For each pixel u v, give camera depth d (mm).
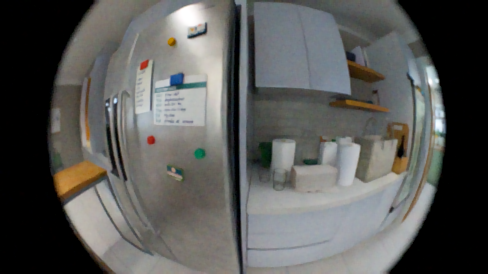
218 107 320
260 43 642
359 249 445
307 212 471
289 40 618
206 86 317
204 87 314
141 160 382
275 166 679
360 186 459
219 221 371
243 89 389
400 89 414
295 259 533
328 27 557
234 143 438
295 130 1009
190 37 298
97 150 721
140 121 359
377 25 412
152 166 376
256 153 1069
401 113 448
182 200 378
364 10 356
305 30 591
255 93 1017
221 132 328
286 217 485
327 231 476
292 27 599
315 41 595
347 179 505
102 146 814
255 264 572
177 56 314
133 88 349
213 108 322
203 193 360
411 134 324
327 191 501
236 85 451
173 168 352
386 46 411
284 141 722
